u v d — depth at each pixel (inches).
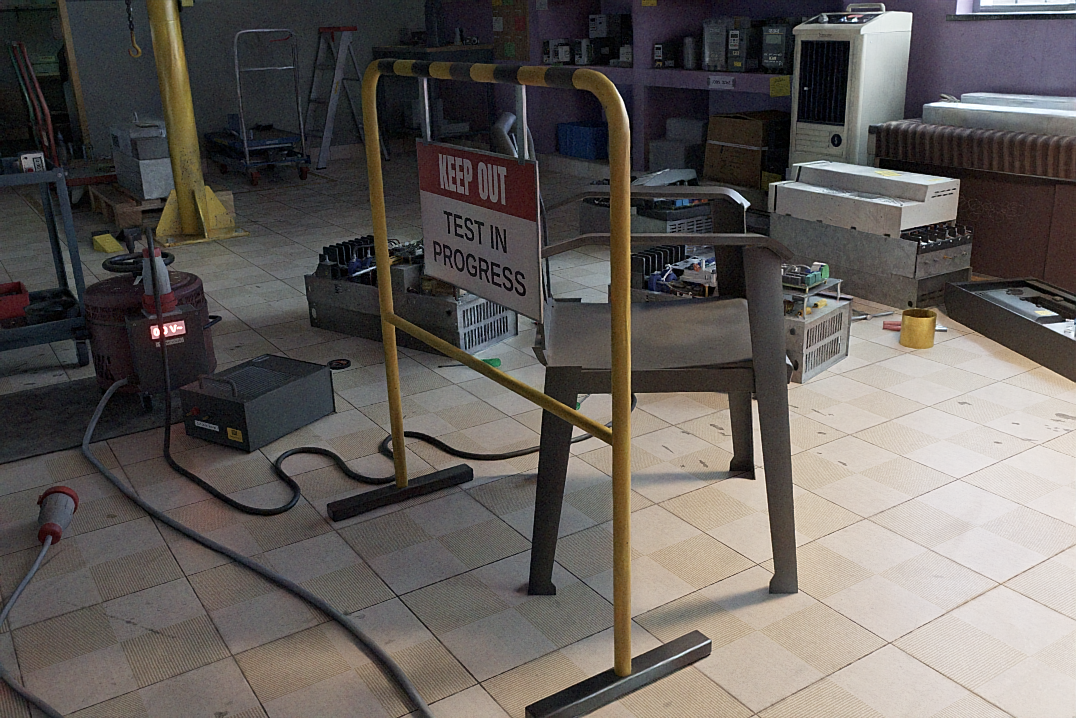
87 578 75.36
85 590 73.77
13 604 72.00
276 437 98.44
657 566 74.41
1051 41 143.61
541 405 61.75
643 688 61.12
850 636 65.46
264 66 276.85
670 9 220.82
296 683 62.65
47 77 355.43
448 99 300.37
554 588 71.05
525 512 83.10
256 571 75.55
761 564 74.22
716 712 58.83
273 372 102.46
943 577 71.77
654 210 163.27
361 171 270.21
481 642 66.12
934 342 120.87
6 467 94.93
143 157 201.65
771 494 68.44
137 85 260.43
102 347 104.44
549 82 53.55
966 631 65.58
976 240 140.61
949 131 139.00
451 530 80.60
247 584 73.85
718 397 106.13
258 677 63.34
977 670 61.74
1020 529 77.88
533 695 60.82
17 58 226.22
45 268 173.02
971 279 141.46
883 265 135.12
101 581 74.89
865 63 153.04
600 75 50.37
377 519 82.76
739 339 71.10
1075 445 92.05
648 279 120.14
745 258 64.05
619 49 251.51
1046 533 77.18
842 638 65.28
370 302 126.52
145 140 201.01
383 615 69.46
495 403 106.52
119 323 102.92
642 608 69.27
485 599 70.95
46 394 112.60
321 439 98.87
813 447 93.44
